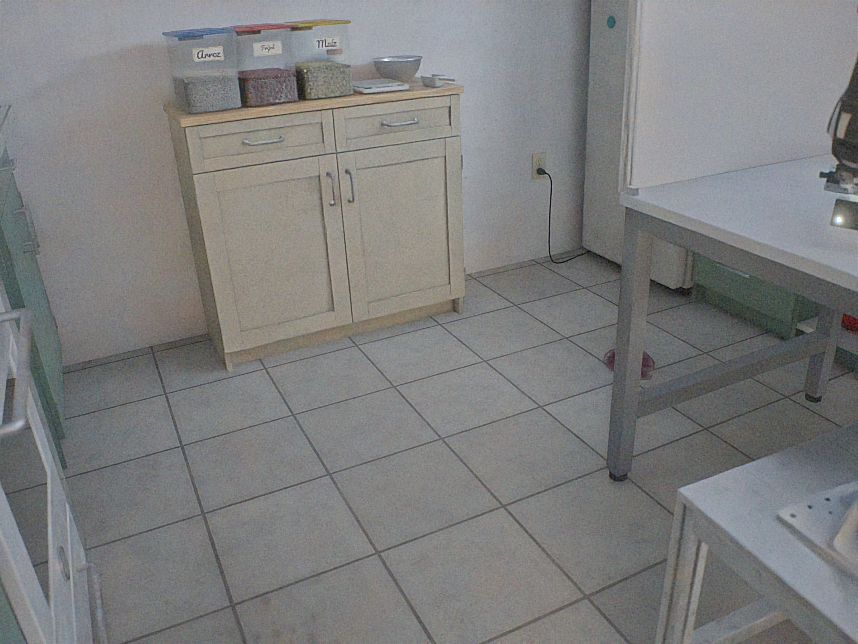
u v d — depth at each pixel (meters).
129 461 1.974
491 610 1.453
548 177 3.127
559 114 3.033
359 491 1.819
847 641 0.799
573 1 2.864
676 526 1.065
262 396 2.264
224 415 2.172
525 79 2.900
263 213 2.256
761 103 1.616
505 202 3.077
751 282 2.457
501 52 2.809
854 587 0.856
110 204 2.382
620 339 1.655
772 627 1.373
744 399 2.121
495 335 2.579
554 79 2.959
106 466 1.956
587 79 3.030
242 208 2.220
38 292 2.124
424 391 2.250
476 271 3.143
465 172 2.937
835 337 2.000
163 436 2.081
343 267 2.439
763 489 1.033
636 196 1.494
